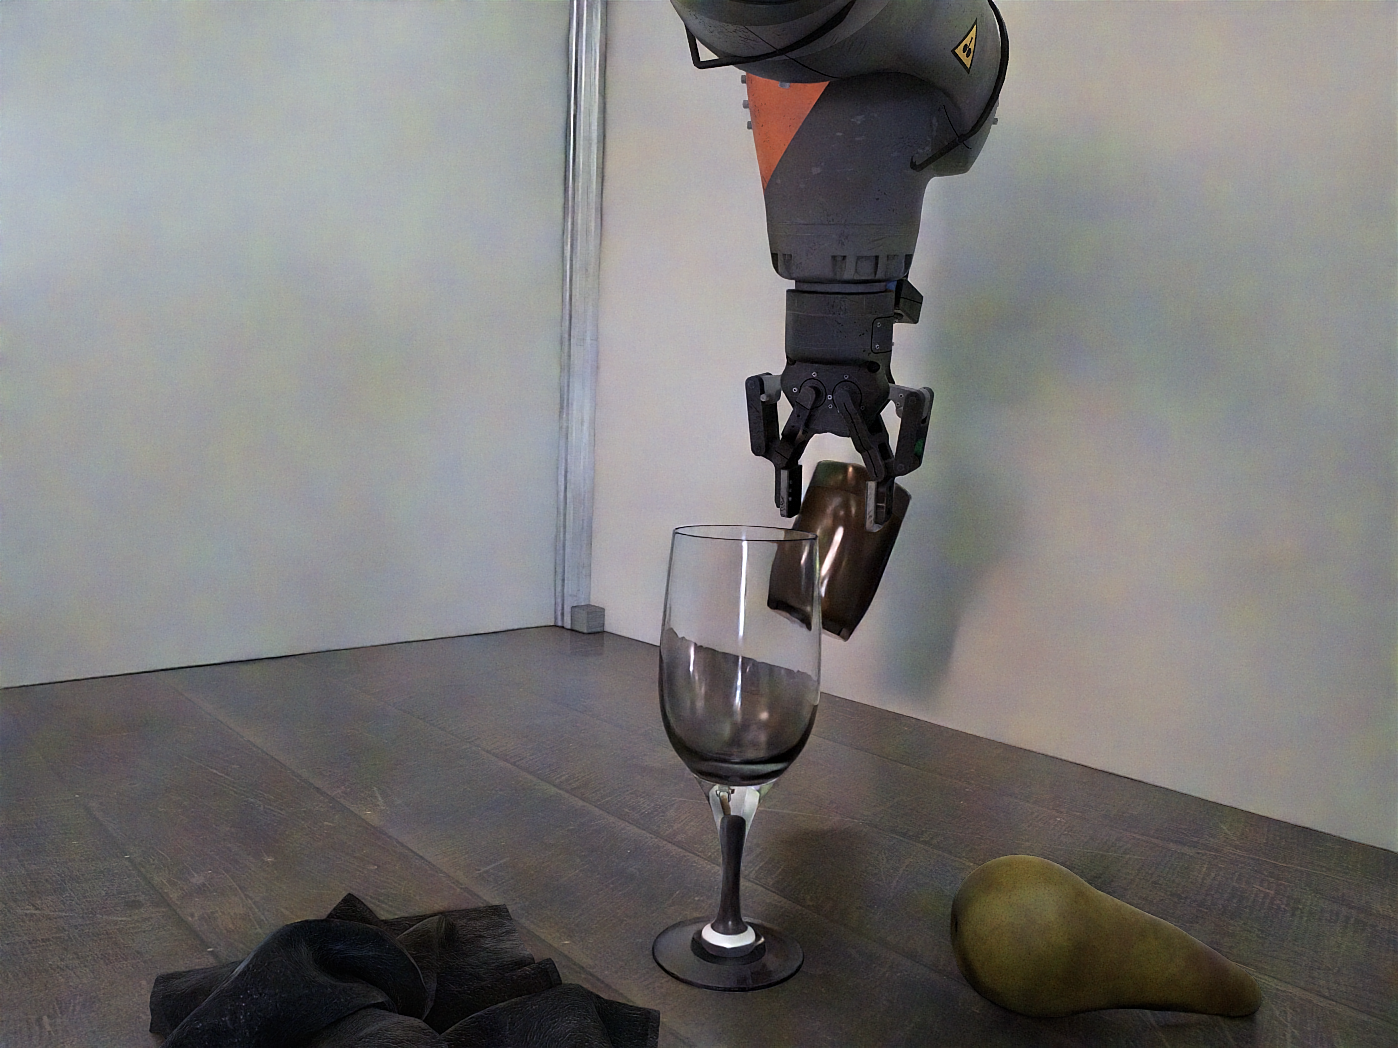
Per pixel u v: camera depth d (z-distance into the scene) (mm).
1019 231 804
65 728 777
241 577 995
